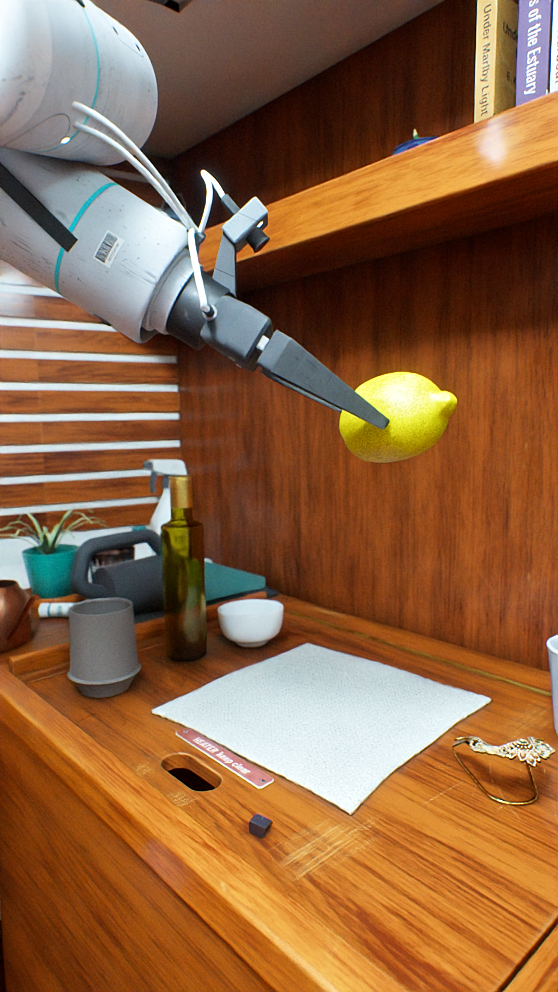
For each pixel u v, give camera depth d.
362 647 0.955
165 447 1.455
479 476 0.908
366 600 1.091
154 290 0.468
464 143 0.677
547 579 0.848
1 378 1.269
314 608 1.153
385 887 0.469
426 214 0.784
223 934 0.441
